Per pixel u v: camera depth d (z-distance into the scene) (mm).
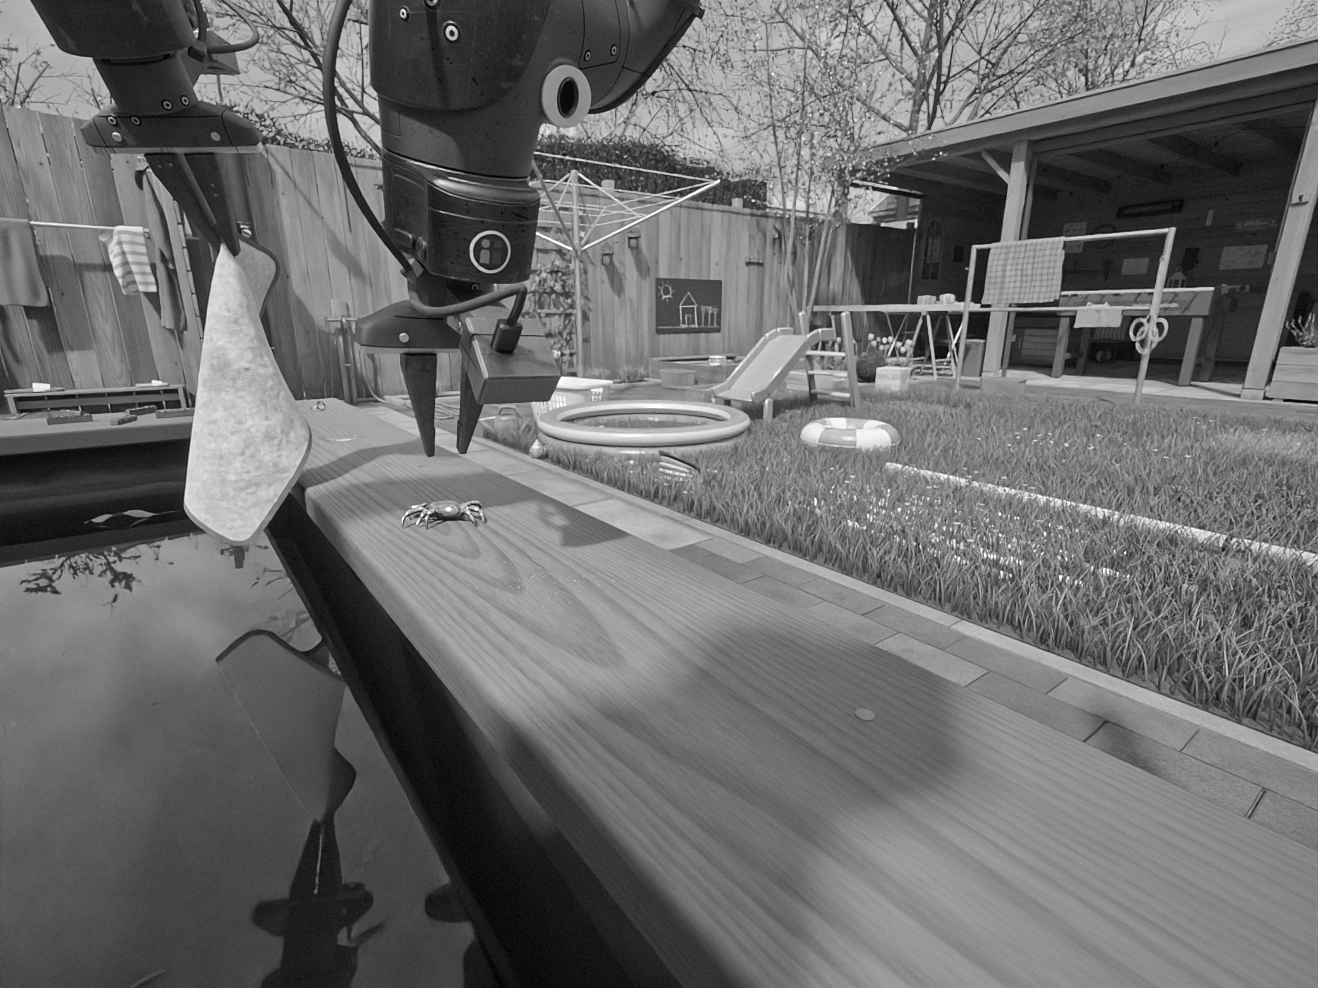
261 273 601
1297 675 1327
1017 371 7925
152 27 430
